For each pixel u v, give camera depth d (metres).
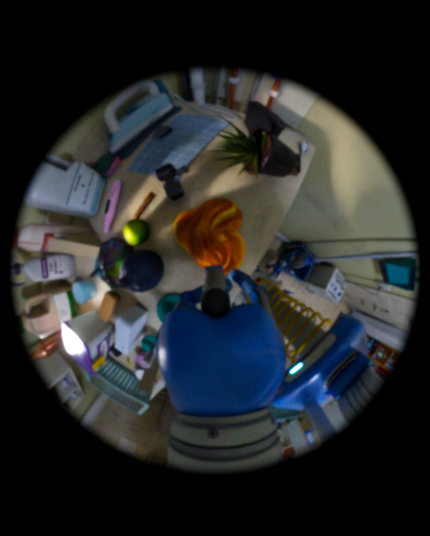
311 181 0.338
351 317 0.153
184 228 0.192
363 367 0.084
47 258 0.138
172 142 0.196
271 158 0.136
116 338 0.185
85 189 0.151
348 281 0.659
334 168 0.205
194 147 0.199
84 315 0.210
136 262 0.160
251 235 0.235
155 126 0.179
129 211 0.225
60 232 0.127
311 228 0.631
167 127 0.169
